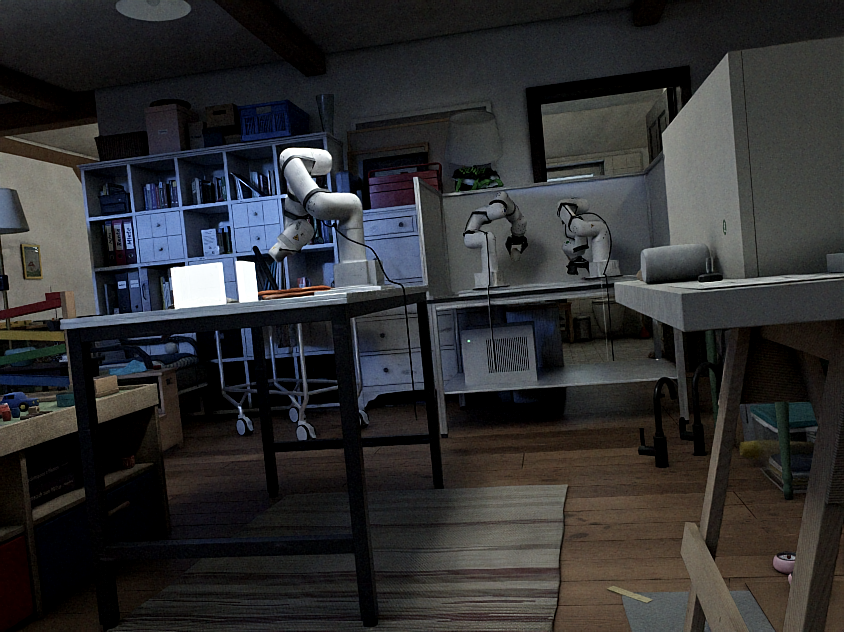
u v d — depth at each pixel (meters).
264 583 2.090
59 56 4.895
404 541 2.326
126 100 5.645
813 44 0.902
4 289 4.272
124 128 5.660
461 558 2.138
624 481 2.767
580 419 3.991
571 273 4.022
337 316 1.728
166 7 3.234
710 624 1.130
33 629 1.938
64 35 4.540
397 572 2.079
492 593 1.878
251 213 5.062
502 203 3.910
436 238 4.355
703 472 2.787
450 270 4.647
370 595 1.752
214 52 5.101
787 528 2.147
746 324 0.716
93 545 1.868
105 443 2.675
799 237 0.917
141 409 2.544
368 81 5.316
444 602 1.855
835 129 0.903
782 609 1.652
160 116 5.145
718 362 5.010
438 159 5.176
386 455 3.568
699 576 1.246
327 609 1.879
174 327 1.799
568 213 3.719
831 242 0.911
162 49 4.946
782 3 4.821
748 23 4.862
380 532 2.434
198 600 2.010
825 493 0.800
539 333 4.646
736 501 2.424
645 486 2.681
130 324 1.818
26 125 5.814
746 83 0.918
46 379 2.554
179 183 5.139
